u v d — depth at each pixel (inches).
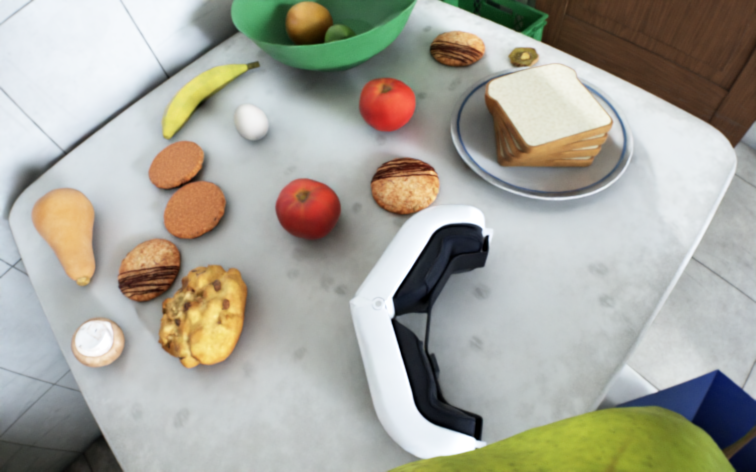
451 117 17.98
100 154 21.10
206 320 13.87
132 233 17.99
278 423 13.14
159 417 13.67
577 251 14.80
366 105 17.50
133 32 21.50
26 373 28.85
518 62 20.11
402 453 12.23
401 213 16.42
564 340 13.27
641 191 15.69
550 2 51.30
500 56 20.73
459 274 14.96
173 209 17.63
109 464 38.82
